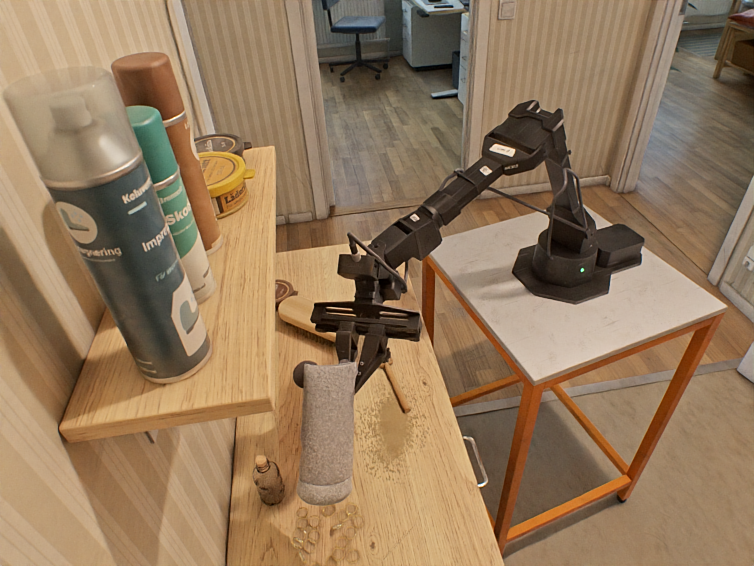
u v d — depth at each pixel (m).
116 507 0.417
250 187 0.611
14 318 0.319
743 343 1.961
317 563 0.695
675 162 3.161
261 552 0.712
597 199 2.855
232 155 0.590
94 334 0.423
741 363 1.823
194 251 0.420
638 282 1.078
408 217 0.772
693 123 3.617
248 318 0.428
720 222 2.619
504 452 1.646
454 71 4.338
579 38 2.447
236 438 0.862
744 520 1.434
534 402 0.930
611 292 1.057
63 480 0.348
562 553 1.393
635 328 0.973
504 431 1.708
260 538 0.728
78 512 0.360
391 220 2.783
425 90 4.417
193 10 2.113
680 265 2.357
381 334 0.657
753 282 2.030
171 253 0.333
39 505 0.317
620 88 2.643
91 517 0.377
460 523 0.731
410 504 0.757
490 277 1.116
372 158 3.403
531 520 1.338
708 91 4.105
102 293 0.326
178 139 0.431
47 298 0.360
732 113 3.730
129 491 0.445
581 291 1.051
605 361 0.945
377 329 0.663
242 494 0.782
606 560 1.372
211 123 1.044
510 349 0.946
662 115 3.755
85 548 0.362
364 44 5.105
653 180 2.996
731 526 1.423
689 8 5.391
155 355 0.356
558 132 0.777
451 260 1.171
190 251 0.416
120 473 0.433
